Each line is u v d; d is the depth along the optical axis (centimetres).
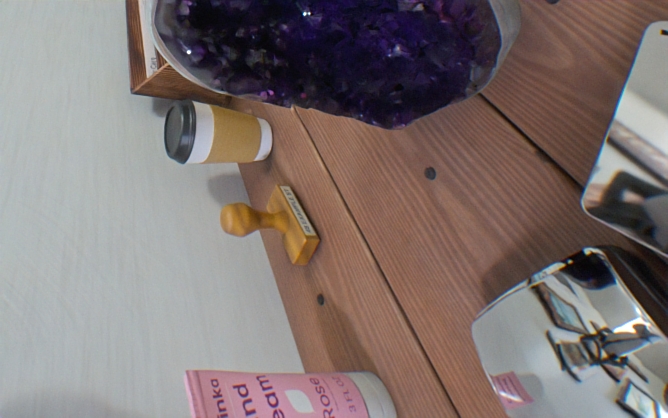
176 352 35.1
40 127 50.5
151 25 23.2
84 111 54.8
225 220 37.6
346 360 32.4
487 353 20.7
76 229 41.4
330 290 35.3
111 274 38.8
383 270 30.8
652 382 15.3
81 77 60.2
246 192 51.6
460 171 26.6
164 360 34.4
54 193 43.9
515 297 19.9
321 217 37.9
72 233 40.9
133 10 71.8
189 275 40.9
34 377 31.1
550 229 21.6
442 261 26.7
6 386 30.2
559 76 22.4
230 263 43.2
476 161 25.8
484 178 25.2
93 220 42.7
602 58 20.8
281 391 27.6
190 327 37.0
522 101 23.9
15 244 38.5
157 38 23.1
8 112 51.0
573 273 18.2
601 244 18.5
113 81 61.5
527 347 18.8
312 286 37.4
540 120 22.8
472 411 23.6
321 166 39.1
